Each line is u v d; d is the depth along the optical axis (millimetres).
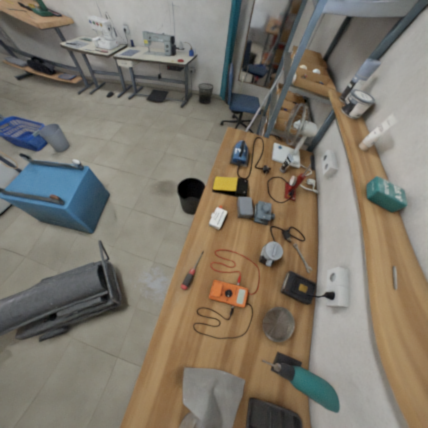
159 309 1473
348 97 692
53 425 1063
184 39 2329
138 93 3038
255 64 2402
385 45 703
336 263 726
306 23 1861
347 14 664
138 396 550
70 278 1084
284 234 901
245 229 925
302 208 1021
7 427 1066
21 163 2066
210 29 2148
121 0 2131
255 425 540
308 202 1047
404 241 423
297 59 821
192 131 2581
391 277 369
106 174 2090
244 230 922
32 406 1093
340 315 591
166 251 1727
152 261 1668
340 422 482
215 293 722
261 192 1046
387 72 672
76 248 1633
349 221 717
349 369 484
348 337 521
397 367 286
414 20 662
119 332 1338
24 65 2859
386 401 401
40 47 2959
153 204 1954
